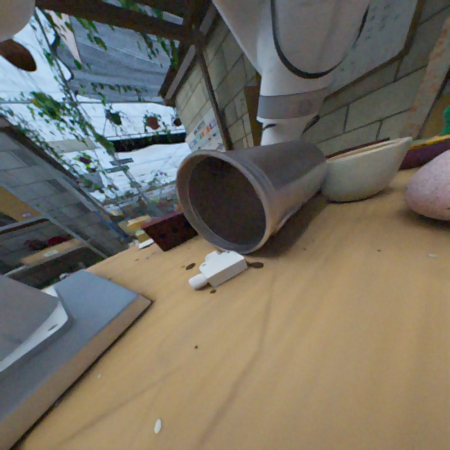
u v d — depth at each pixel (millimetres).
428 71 292
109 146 2397
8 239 1633
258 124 1134
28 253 1763
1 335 73
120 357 70
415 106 326
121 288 107
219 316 73
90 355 69
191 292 97
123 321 83
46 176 1668
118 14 821
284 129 159
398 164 112
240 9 122
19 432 52
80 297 116
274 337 56
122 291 102
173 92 1707
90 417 52
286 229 136
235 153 74
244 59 1098
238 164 60
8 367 65
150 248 228
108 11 796
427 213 77
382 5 645
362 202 136
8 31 99
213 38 1140
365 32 711
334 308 59
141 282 134
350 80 834
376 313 52
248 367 50
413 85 724
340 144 1053
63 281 172
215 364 54
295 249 103
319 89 132
